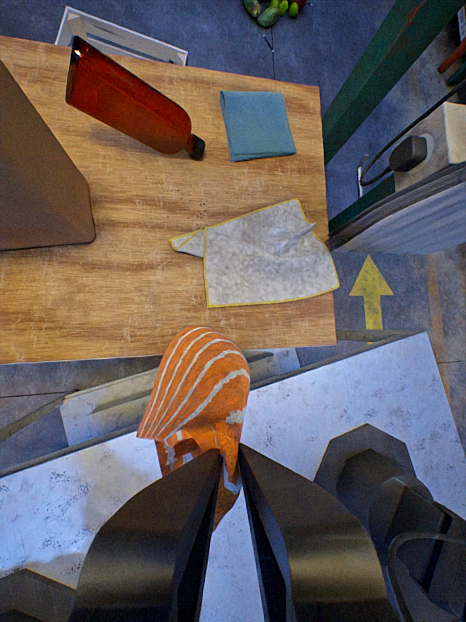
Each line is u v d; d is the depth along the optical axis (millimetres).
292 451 440
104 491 380
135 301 435
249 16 1473
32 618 342
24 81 433
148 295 440
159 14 1369
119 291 432
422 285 1537
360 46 1607
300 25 1535
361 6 1636
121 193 447
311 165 525
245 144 492
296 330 487
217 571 400
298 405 449
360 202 524
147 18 1354
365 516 375
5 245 384
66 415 987
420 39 490
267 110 504
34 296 407
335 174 1490
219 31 1428
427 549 323
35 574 354
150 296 441
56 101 440
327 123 725
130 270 438
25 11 1238
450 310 1559
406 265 1528
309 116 534
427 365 507
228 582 402
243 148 491
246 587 406
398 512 374
